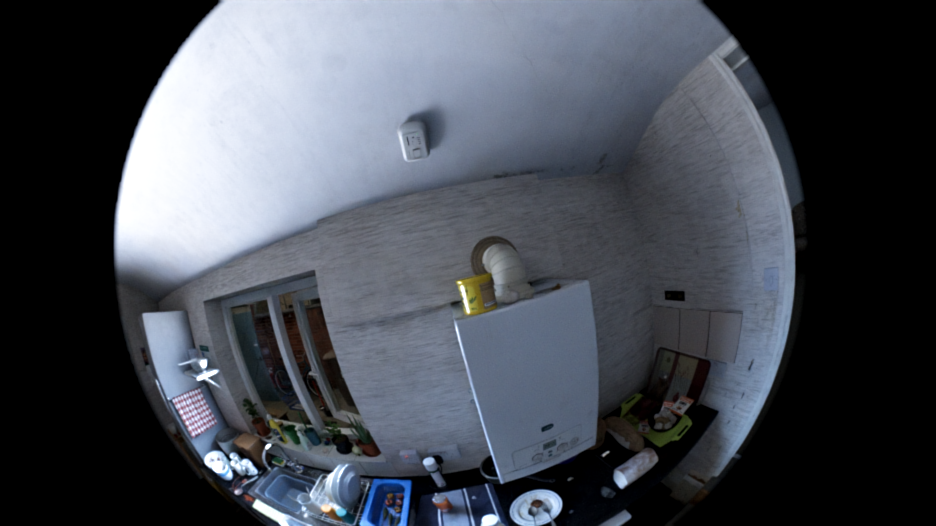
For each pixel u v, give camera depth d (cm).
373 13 19.9
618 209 90.5
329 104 38.6
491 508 41.8
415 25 25.7
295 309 105.6
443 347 77.7
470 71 41.2
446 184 78.3
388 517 35.2
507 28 29.1
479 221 79.1
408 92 43.5
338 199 69.3
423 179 73.3
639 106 53.8
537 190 82.3
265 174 47.4
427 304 74.6
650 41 22.1
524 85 47.2
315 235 77.8
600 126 64.4
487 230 79.0
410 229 76.8
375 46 28.2
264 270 73.7
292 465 51.0
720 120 23.9
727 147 26.1
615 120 61.7
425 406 74.3
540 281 78.3
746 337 22.0
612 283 86.1
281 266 74.9
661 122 55.5
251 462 36.4
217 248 59.2
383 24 23.4
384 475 66.4
